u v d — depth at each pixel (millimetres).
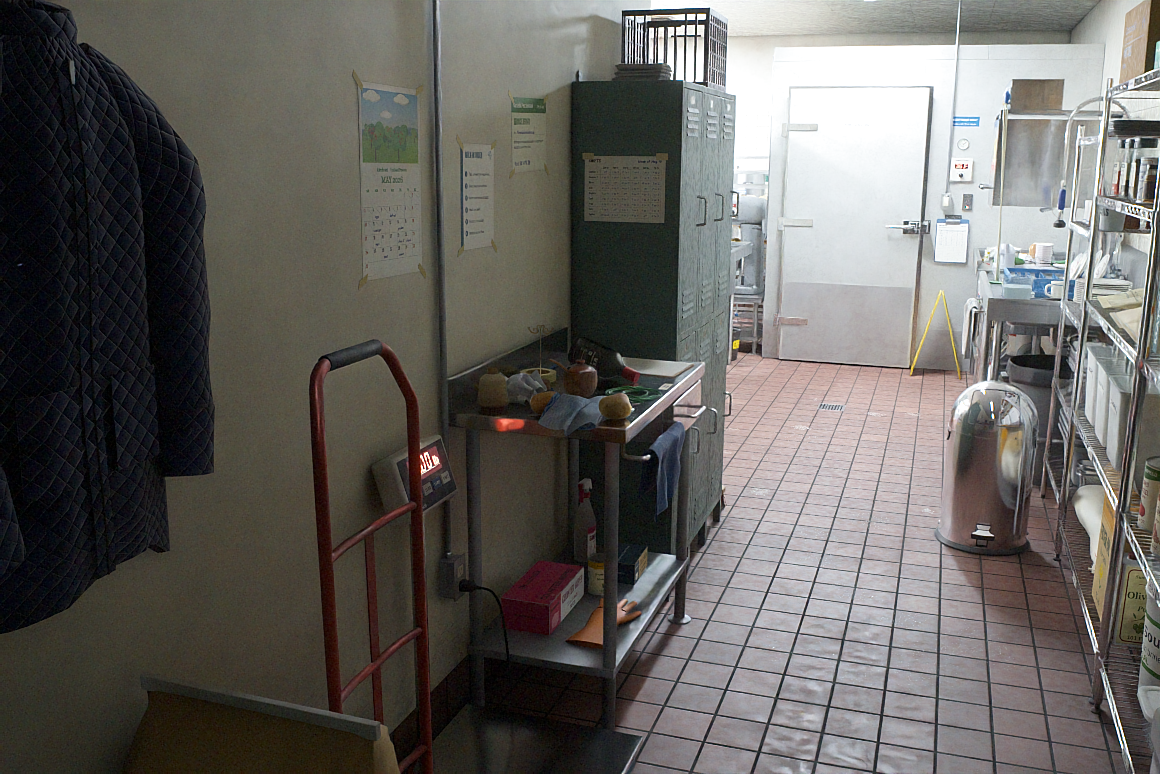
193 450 1625
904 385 7273
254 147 1903
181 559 1802
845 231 7746
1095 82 7082
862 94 7502
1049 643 3418
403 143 2423
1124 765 2718
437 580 2788
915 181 7511
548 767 2537
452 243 2713
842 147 7626
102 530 1487
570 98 3458
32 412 1337
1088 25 7997
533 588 3061
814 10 8239
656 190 3433
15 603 1382
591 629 2967
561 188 3446
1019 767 2715
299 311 2084
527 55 3082
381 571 2490
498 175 2955
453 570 2771
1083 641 3430
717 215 3992
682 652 3358
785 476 5202
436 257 2633
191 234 1579
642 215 3466
